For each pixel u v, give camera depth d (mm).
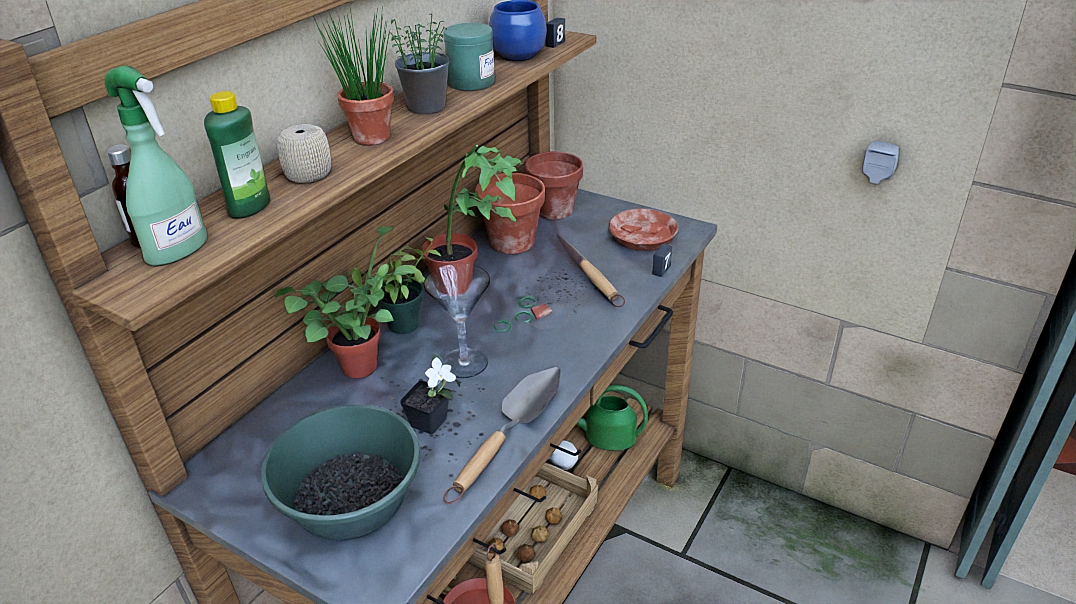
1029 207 1587
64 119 993
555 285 1682
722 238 2003
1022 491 1938
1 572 1089
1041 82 1464
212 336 1274
